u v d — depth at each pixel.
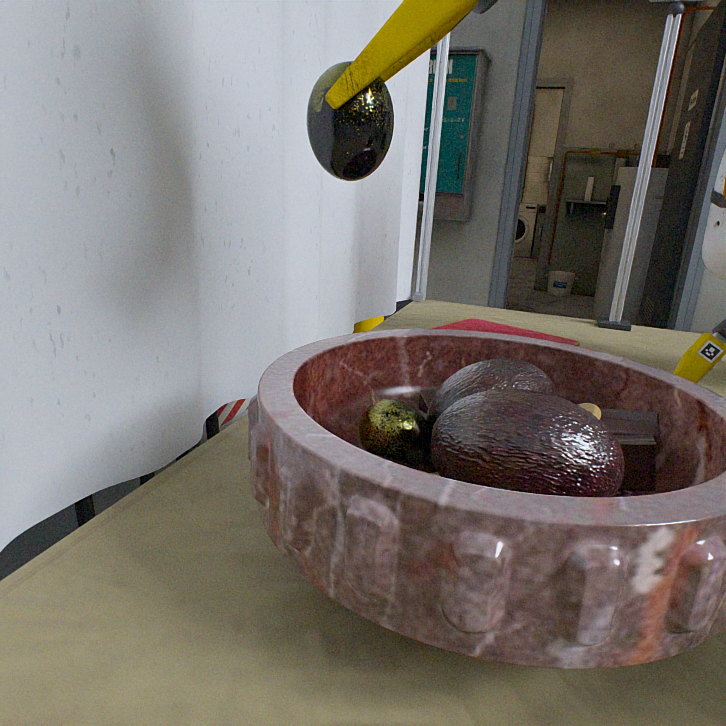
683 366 0.468
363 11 0.809
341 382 0.445
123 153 0.410
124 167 0.413
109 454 0.460
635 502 0.236
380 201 1.035
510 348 0.482
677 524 0.224
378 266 1.082
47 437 0.408
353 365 0.451
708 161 2.920
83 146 0.386
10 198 0.352
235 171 0.581
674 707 0.297
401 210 1.206
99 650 0.309
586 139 5.815
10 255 0.359
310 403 0.410
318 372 0.414
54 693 0.282
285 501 0.274
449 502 0.227
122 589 0.355
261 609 0.346
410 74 1.118
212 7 0.512
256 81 0.571
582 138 5.825
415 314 1.160
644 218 4.162
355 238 0.936
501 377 0.378
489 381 0.376
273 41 0.575
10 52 0.335
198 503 0.452
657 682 0.312
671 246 3.264
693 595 0.231
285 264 0.711
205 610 0.342
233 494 0.468
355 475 0.245
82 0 0.365
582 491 0.288
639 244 4.217
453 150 3.004
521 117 3.064
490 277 3.348
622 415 0.389
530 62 2.982
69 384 0.416
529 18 2.932
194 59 0.500
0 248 0.352
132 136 0.413
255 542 0.408
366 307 1.080
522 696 0.298
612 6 5.451
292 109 0.673
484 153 3.183
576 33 5.606
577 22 5.580
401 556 0.242
